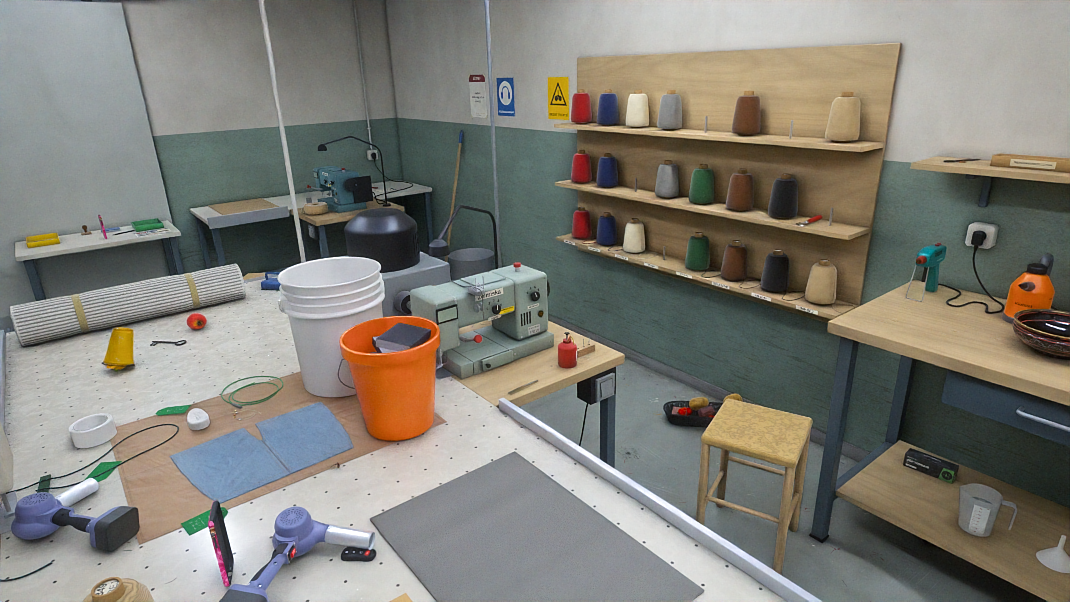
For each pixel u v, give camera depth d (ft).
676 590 3.876
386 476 5.086
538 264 14.700
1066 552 6.644
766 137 8.965
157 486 5.041
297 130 16.916
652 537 4.343
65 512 4.448
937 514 7.251
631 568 4.056
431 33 15.984
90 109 13.928
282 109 16.549
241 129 16.066
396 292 9.523
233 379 6.796
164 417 6.066
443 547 4.284
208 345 7.679
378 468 5.192
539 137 13.578
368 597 3.919
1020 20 6.755
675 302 11.609
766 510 8.488
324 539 4.257
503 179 15.004
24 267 13.918
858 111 7.962
